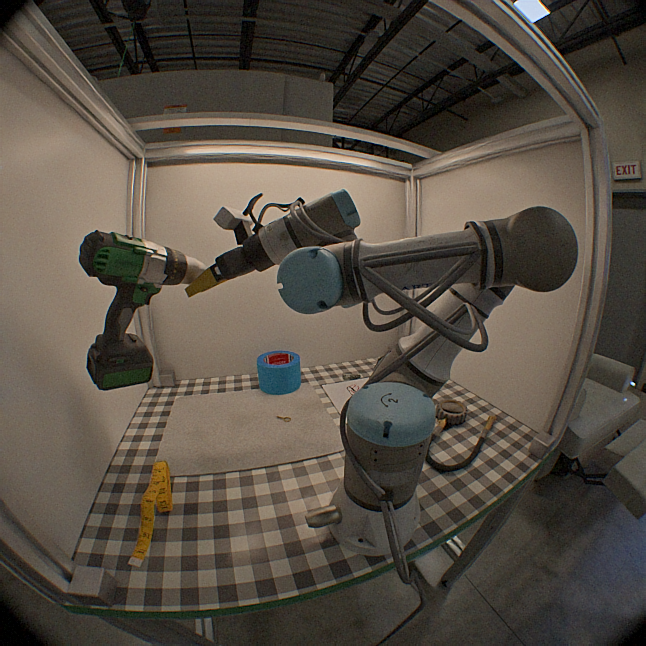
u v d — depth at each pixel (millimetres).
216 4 1374
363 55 2510
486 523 455
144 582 146
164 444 389
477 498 296
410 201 742
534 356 440
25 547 69
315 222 327
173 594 145
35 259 187
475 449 393
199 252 597
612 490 473
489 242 179
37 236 186
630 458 494
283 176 625
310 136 960
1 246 127
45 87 120
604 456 909
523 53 148
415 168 699
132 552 177
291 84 860
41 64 92
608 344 1922
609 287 1886
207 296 631
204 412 511
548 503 772
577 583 363
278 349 737
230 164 567
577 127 243
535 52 136
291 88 866
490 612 399
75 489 196
